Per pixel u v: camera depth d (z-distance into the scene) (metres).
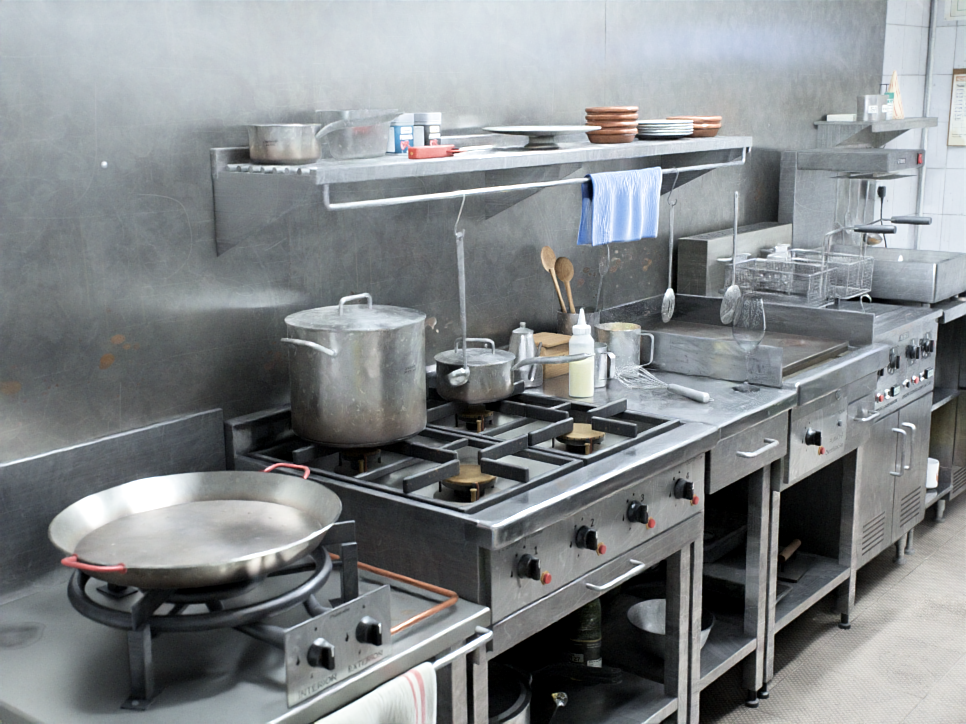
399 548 2.233
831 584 3.483
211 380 2.474
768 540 3.121
